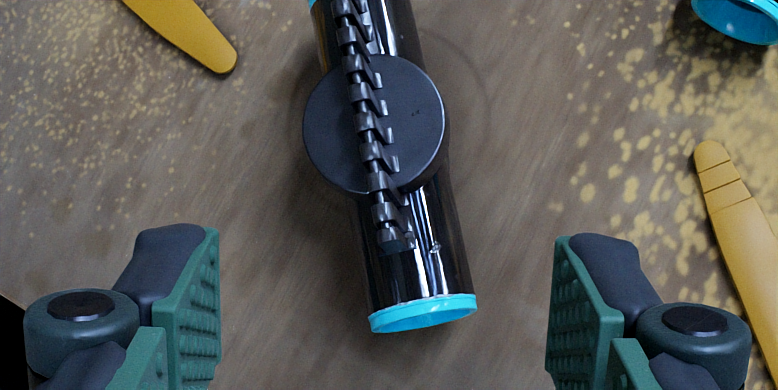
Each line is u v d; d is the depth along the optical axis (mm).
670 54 300
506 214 300
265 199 316
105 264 321
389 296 268
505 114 307
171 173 324
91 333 139
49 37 345
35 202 331
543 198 299
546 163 301
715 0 291
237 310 309
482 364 291
